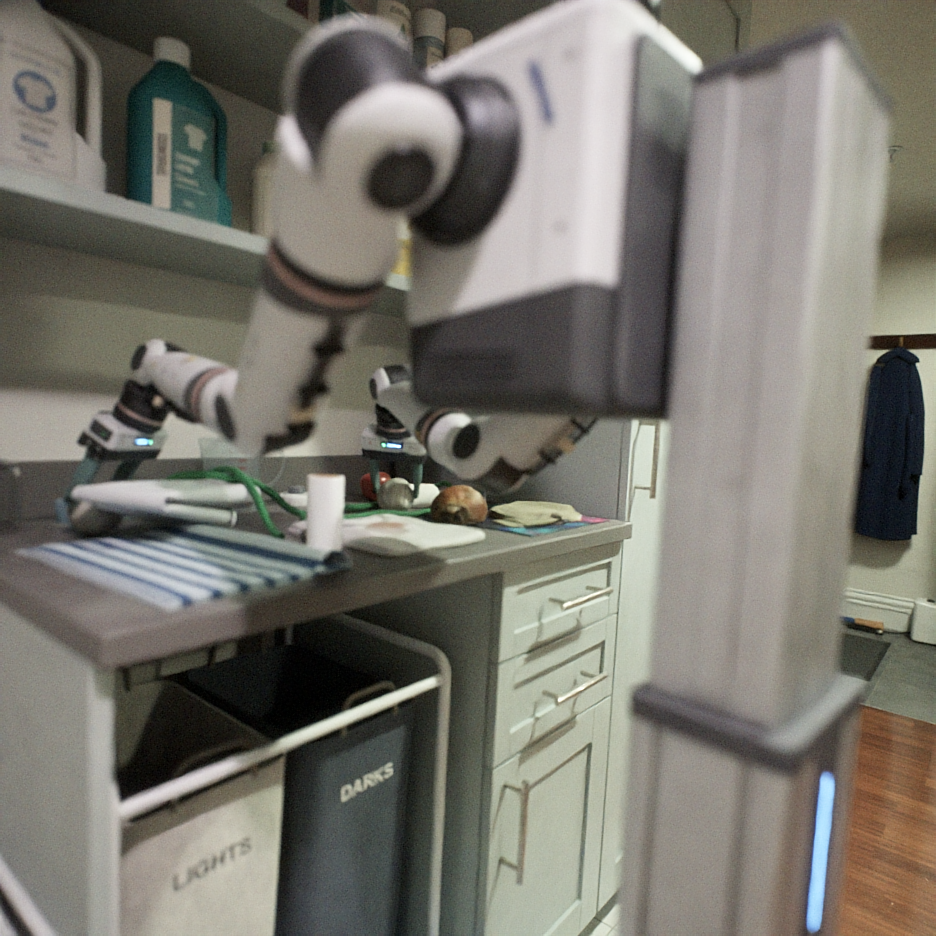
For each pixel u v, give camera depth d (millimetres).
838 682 500
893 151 2596
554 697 1096
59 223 859
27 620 636
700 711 436
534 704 1112
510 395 456
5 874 681
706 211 432
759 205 411
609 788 1358
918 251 3694
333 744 885
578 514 1251
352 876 944
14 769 676
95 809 557
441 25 1352
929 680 3035
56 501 1020
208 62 1092
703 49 1405
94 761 553
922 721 2592
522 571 1032
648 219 438
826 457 433
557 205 420
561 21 414
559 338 422
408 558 864
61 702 586
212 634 605
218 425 661
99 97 890
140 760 1026
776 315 403
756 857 406
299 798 875
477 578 1024
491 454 808
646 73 420
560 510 1249
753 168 413
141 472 1117
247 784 785
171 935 730
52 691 600
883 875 1669
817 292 391
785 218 398
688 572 447
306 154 403
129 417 870
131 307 1097
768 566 410
